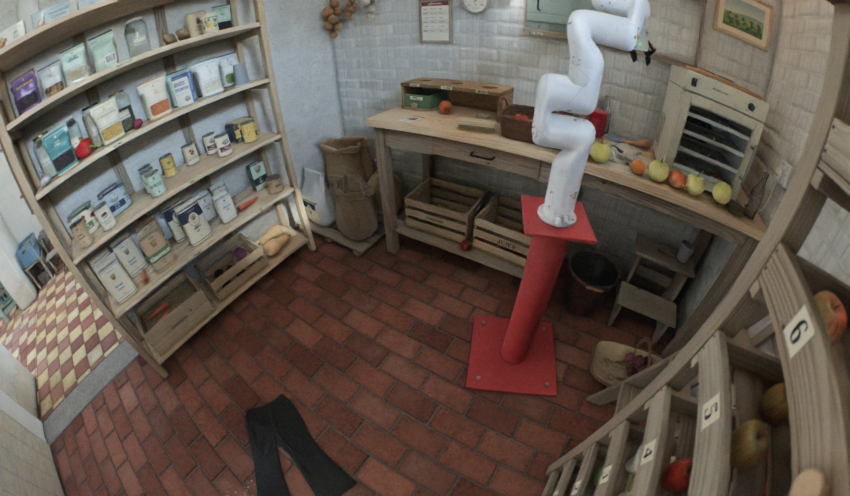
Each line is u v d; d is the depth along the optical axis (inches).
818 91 13.61
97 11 20.49
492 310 64.48
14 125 15.38
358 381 52.84
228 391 49.72
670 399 16.12
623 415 22.36
